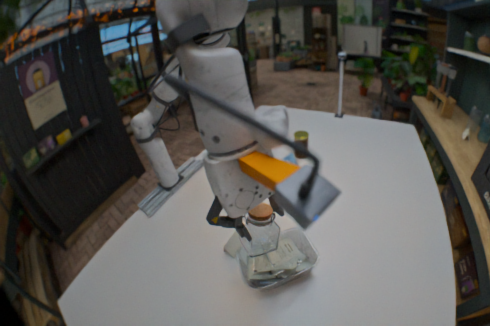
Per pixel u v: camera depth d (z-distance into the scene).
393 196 0.628
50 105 0.650
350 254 0.456
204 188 0.716
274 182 0.158
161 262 0.407
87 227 0.986
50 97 0.637
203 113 0.181
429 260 0.376
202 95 0.092
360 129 1.097
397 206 0.584
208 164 0.206
